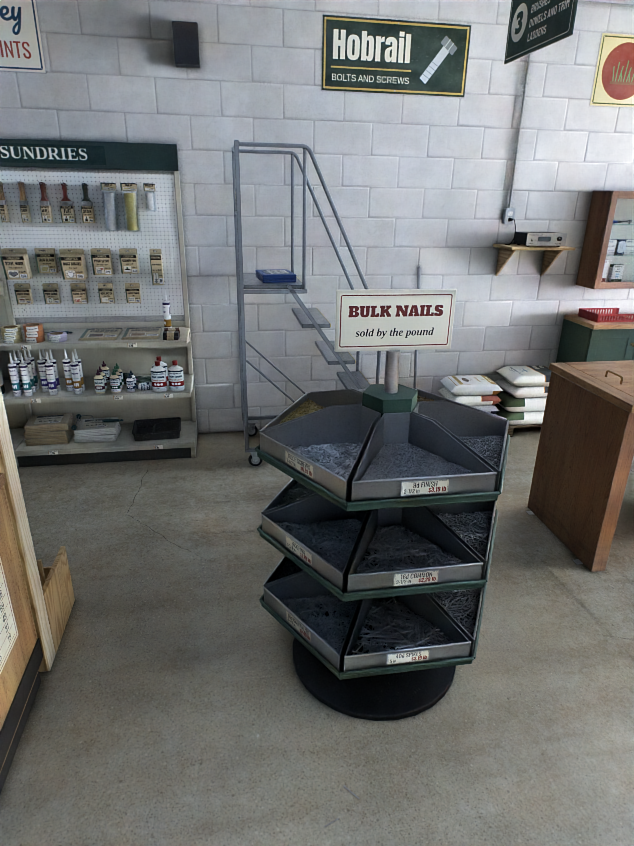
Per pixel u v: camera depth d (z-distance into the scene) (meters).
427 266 4.289
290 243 4.058
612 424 2.694
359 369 4.510
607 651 2.401
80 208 3.717
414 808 1.771
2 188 3.576
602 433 2.769
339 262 4.167
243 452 4.172
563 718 2.088
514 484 3.784
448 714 2.095
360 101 3.792
